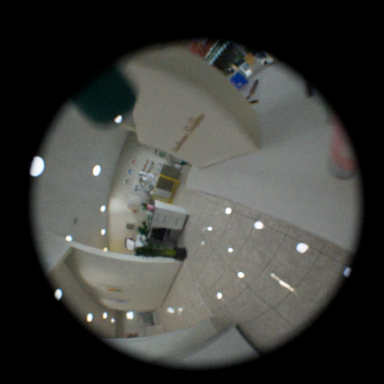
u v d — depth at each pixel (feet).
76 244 1.764
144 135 0.473
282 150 0.250
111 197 9.274
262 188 0.332
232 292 1.942
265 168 0.329
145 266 3.842
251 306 1.227
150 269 4.055
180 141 0.512
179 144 0.551
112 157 6.826
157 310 7.795
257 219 2.253
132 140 8.423
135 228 12.231
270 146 0.305
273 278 1.248
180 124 0.350
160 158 11.187
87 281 1.882
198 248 4.278
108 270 2.735
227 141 0.399
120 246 11.451
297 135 0.171
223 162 0.623
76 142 1.621
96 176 5.156
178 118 0.308
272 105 0.246
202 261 3.719
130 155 9.049
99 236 7.249
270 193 0.295
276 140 0.272
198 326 1.338
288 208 0.220
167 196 11.854
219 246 3.203
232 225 2.999
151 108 0.241
